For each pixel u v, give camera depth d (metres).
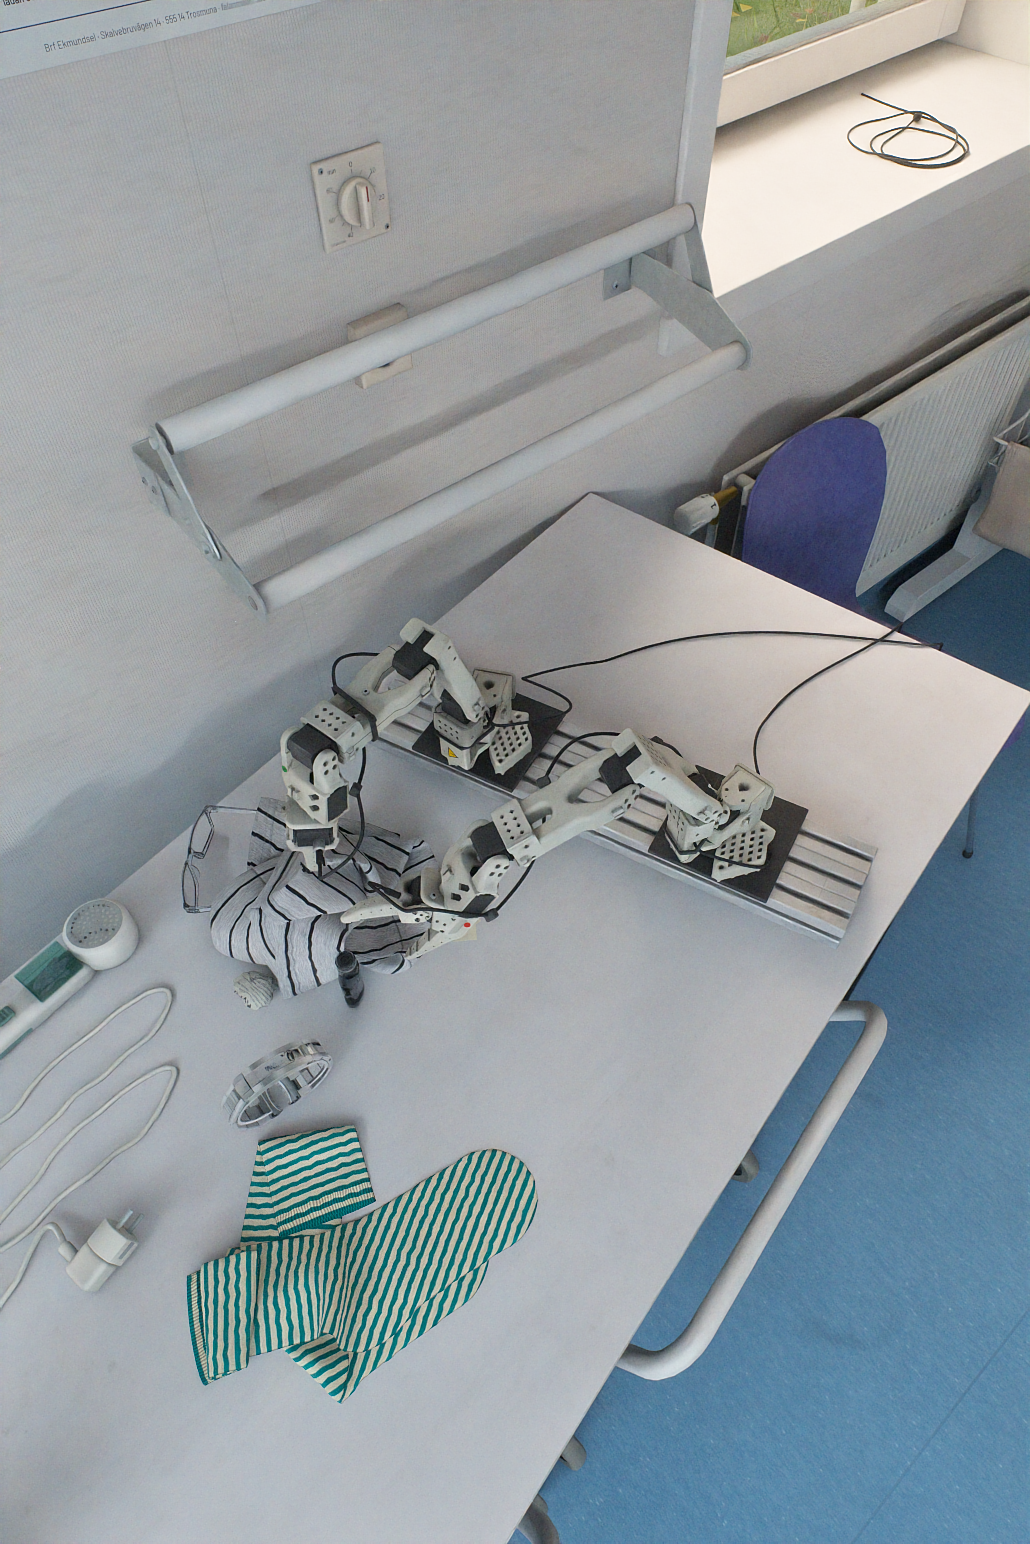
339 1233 0.887
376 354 1.018
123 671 1.180
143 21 0.808
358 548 1.013
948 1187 1.748
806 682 1.310
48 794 1.218
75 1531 0.771
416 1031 1.013
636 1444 1.522
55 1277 0.877
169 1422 0.812
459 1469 0.791
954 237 1.831
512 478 1.097
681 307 1.291
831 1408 1.550
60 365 0.925
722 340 1.267
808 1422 1.539
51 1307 0.863
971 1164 1.771
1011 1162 1.774
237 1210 0.909
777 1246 1.689
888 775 1.214
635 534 1.499
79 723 1.184
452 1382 0.827
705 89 1.217
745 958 1.062
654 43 1.146
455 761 1.127
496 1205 0.908
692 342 1.480
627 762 0.899
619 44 1.116
